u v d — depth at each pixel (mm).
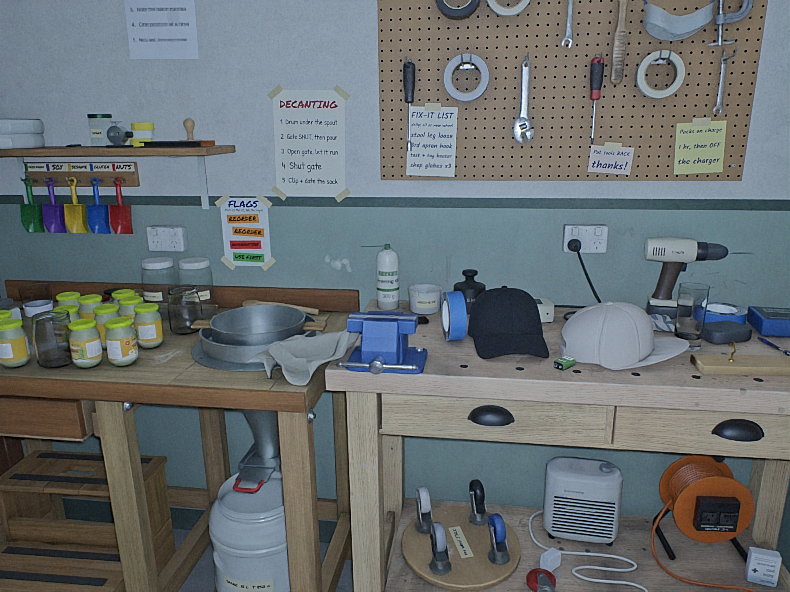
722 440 1255
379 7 1557
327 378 1288
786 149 1529
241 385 1305
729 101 1498
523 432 1317
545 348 1356
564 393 1219
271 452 1594
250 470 1547
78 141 1804
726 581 1551
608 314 1274
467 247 1719
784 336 1435
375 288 1793
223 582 1622
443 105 1600
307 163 1719
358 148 1687
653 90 1482
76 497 2140
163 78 1714
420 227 1723
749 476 1784
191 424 2023
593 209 1639
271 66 1660
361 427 1360
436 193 1690
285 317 1635
